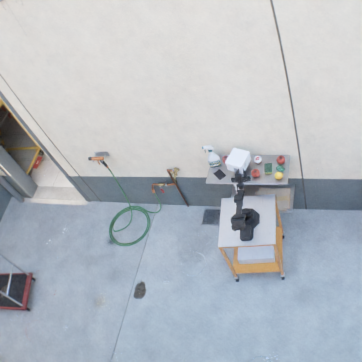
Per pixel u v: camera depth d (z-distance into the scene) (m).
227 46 2.543
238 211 2.916
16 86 3.351
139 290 4.014
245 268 3.580
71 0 2.440
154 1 2.350
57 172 5.493
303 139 3.130
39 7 2.526
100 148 3.907
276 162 3.326
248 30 2.392
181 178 4.032
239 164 3.226
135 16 2.482
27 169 5.769
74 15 2.554
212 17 2.370
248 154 3.265
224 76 2.776
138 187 4.385
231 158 3.288
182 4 2.331
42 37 2.783
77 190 4.801
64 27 2.665
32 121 3.770
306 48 2.393
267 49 2.484
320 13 2.141
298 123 2.993
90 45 2.780
